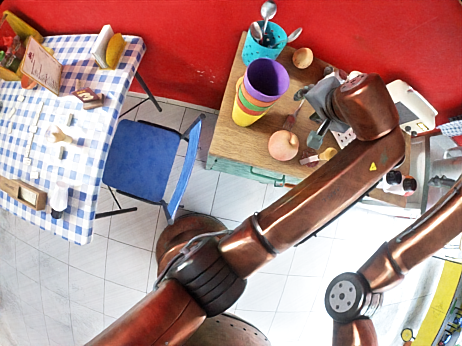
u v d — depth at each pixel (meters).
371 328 0.255
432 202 0.702
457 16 0.169
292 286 1.445
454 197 0.191
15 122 0.517
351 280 0.310
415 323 1.758
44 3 0.355
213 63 0.785
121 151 0.869
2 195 0.497
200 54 0.732
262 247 0.263
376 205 1.050
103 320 1.198
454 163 0.573
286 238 0.270
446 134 0.551
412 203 0.784
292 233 0.268
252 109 0.393
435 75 0.392
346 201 0.251
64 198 0.517
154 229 1.307
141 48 0.629
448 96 0.431
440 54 0.309
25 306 1.044
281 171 0.551
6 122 0.506
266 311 1.409
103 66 0.579
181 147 1.355
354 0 0.314
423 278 1.756
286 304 1.434
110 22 0.542
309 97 0.341
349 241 1.538
